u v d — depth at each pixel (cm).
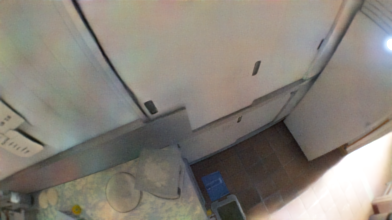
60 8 19.0
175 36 37.3
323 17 54.7
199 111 74.5
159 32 34.5
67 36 24.4
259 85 84.0
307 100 125.4
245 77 67.0
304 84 107.9
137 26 30.7
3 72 17.5
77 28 22.6
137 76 42.4
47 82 29.0
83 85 36.7
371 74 57.0
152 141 72.7
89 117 47.4
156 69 43.6
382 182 110.1
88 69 34.0
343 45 70.7
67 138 49.5
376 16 39.4
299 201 130.0
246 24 42.6
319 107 113.0
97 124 52.4
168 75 47.6
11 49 16.3
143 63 39.8
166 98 56.3
